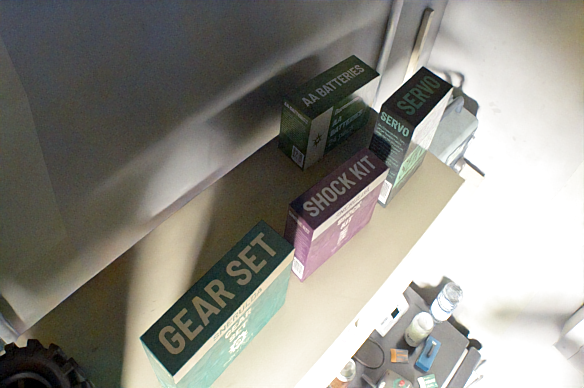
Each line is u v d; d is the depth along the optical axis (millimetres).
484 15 919
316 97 588
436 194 632
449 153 922
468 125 968
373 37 773
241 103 582
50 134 374
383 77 917
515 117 986
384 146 548
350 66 635
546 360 1258
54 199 419
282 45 578
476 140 1103
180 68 460
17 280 432
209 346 379
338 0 618
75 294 493
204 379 421
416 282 1572
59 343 457
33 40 311
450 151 922
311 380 781
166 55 434
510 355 1376
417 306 1477
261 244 427
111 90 404
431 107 523
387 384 1280
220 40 482
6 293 428
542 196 1026
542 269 1124
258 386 457
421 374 1339
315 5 582
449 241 1352
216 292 394
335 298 524
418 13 871
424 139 577
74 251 484
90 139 416
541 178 1006
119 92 413
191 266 531
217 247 549
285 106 591
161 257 534
